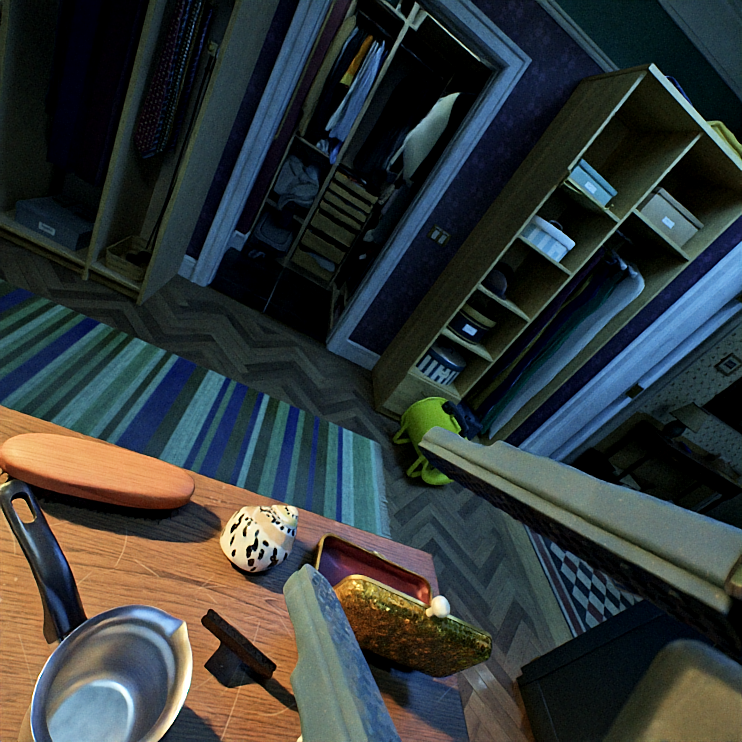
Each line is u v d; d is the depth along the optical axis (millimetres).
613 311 2415
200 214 2455
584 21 2034
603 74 1985
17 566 350
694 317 2096
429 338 2429
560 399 2609
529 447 2632
